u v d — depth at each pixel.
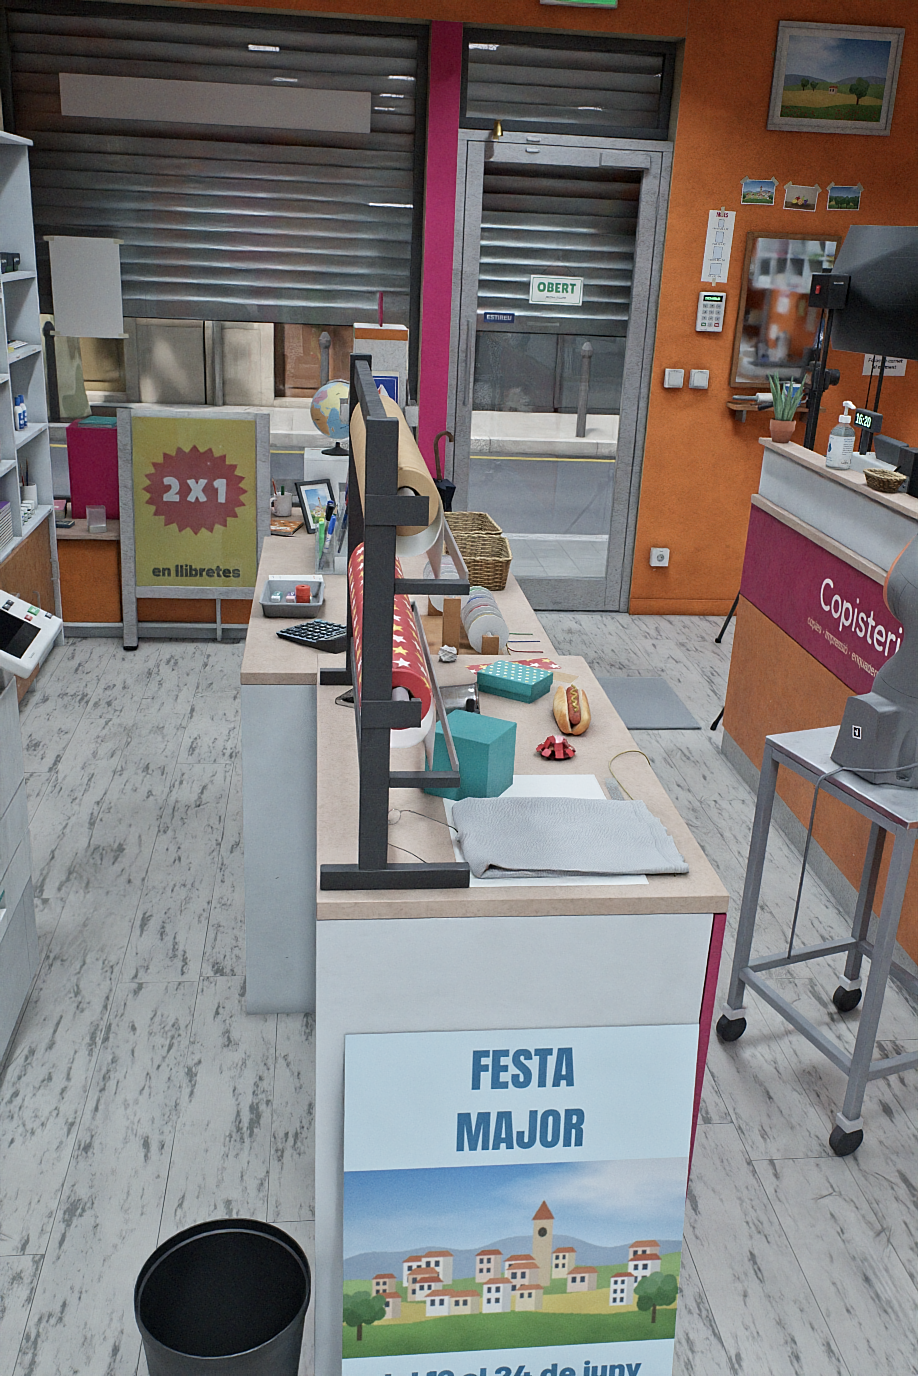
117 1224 2.214
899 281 4.143
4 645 2.290
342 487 3.984
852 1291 2.149
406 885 1.616
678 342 5.570
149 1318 1.771
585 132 5.332
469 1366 1.793
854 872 3.310
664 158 5.308
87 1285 2.085
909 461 3.374
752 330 5.565
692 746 4.462
